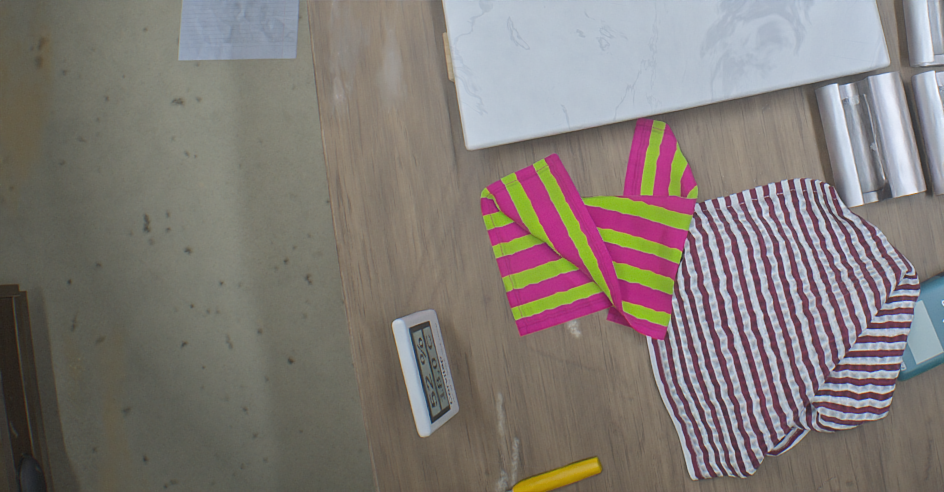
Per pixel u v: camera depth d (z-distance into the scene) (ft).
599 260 2.669
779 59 2.712
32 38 5.412
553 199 2.748
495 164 2.800
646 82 2.704
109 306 5.092
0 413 4.449
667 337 2.655
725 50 2.719
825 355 2.502
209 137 5.284
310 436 4.949
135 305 5.094
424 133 2.820
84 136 5.290
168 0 5.447
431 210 2.775
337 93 2.846
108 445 4.931
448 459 2.631
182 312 5.086
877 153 2.735
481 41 2.732
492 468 2.625
